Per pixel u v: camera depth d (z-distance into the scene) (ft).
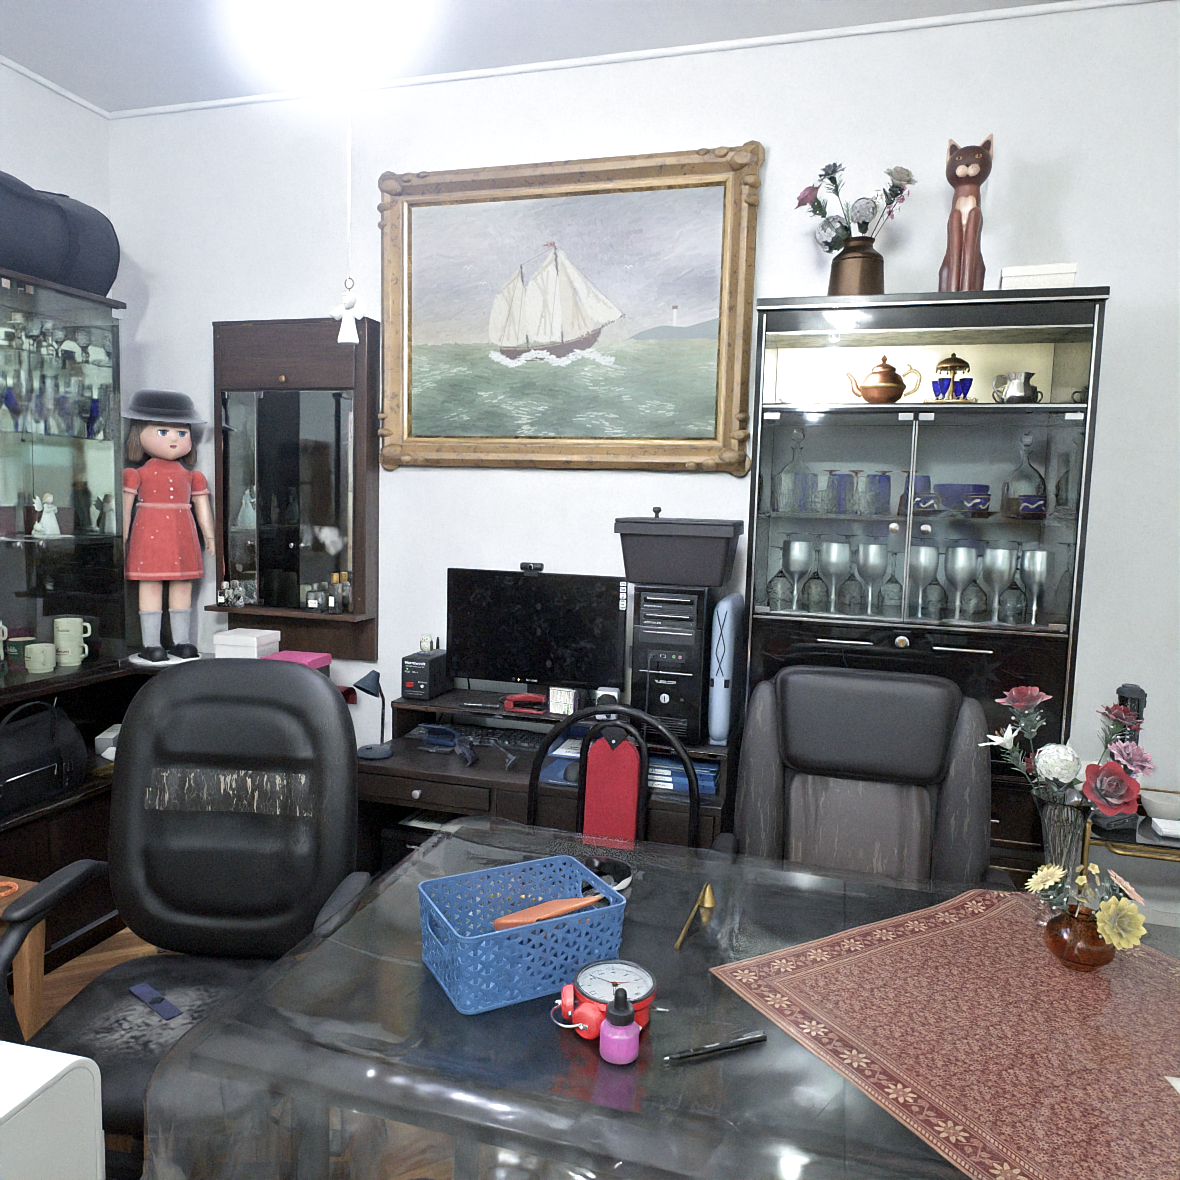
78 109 10.059
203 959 6.168
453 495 9.617
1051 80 7.707
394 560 9.883
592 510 9.191
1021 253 7.883
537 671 8.842
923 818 6.544
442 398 9.504
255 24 8.340
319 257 9.833
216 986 5.796
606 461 8.914
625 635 8.570
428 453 9.466
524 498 9.390
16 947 5.302
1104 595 7.922
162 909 6.133
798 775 6.817
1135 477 7.777
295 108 9.765
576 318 9.002
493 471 9.464
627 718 8.438
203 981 5.854
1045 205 7.799
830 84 8.210
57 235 8.470
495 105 9.125
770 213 8.453
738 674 8.062
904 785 6.595
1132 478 7.784
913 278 8.148
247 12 8.134
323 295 9.858
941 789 6.460
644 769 7.078
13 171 9.330
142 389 9.676
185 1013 5.495
